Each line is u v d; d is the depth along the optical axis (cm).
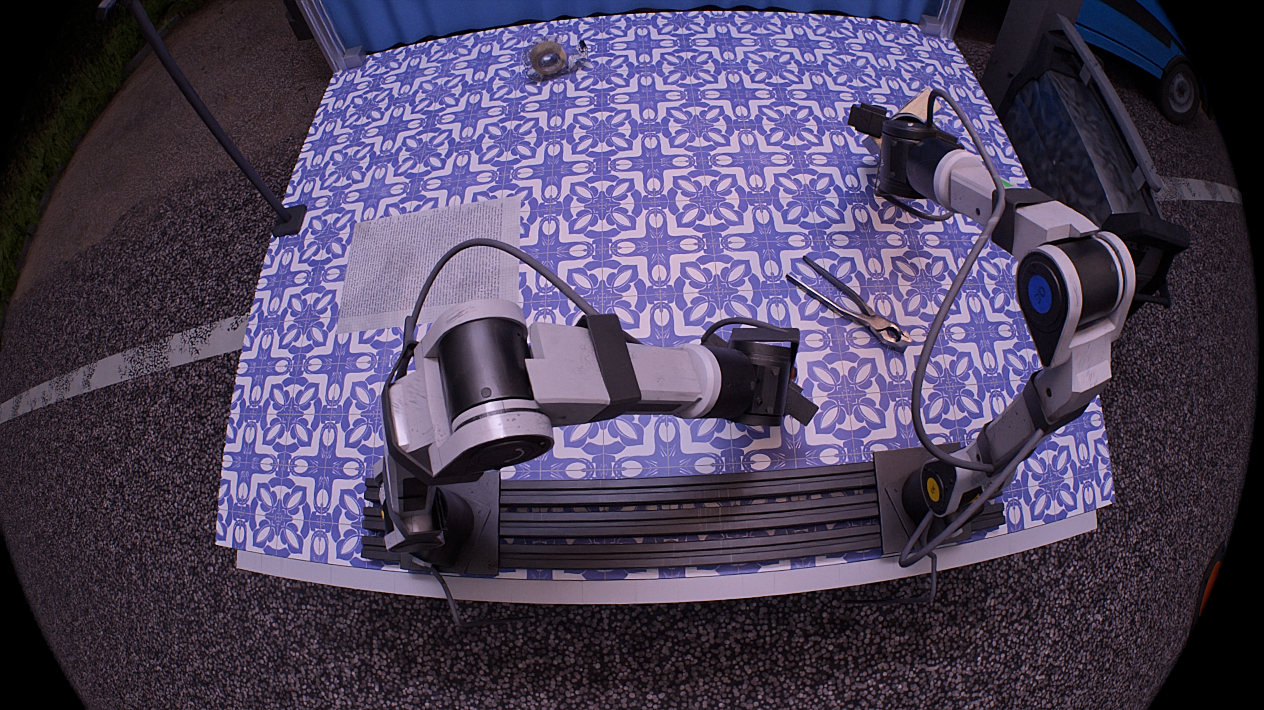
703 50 103.7
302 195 98.6
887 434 72.1
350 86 110.7
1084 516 63.2
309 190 98.9
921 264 81.6
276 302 89.3
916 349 76.4
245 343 86.8
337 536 72.8
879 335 76.0
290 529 73.5
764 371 48.8
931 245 82.7
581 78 102.8
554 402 35.0
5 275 217.2
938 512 53.1
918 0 100.1
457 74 107.2
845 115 94.5
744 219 87.0
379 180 97.4
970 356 75.1
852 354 77.0
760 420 49.6
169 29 333.2
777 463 72.3
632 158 93.5
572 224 89.2
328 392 81.7
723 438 74.2
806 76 99.2
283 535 73.2
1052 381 34.4
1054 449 67.9
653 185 90.9
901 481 65.6
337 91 110.6
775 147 92.3
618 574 68.6
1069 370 32.1
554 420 37.7
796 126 94.0
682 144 93.9
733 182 89.9
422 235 91.2
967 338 76.2
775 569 67.0
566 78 103.2
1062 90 104.9
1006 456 40.8
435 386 37.6
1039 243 32.8
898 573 65.0
